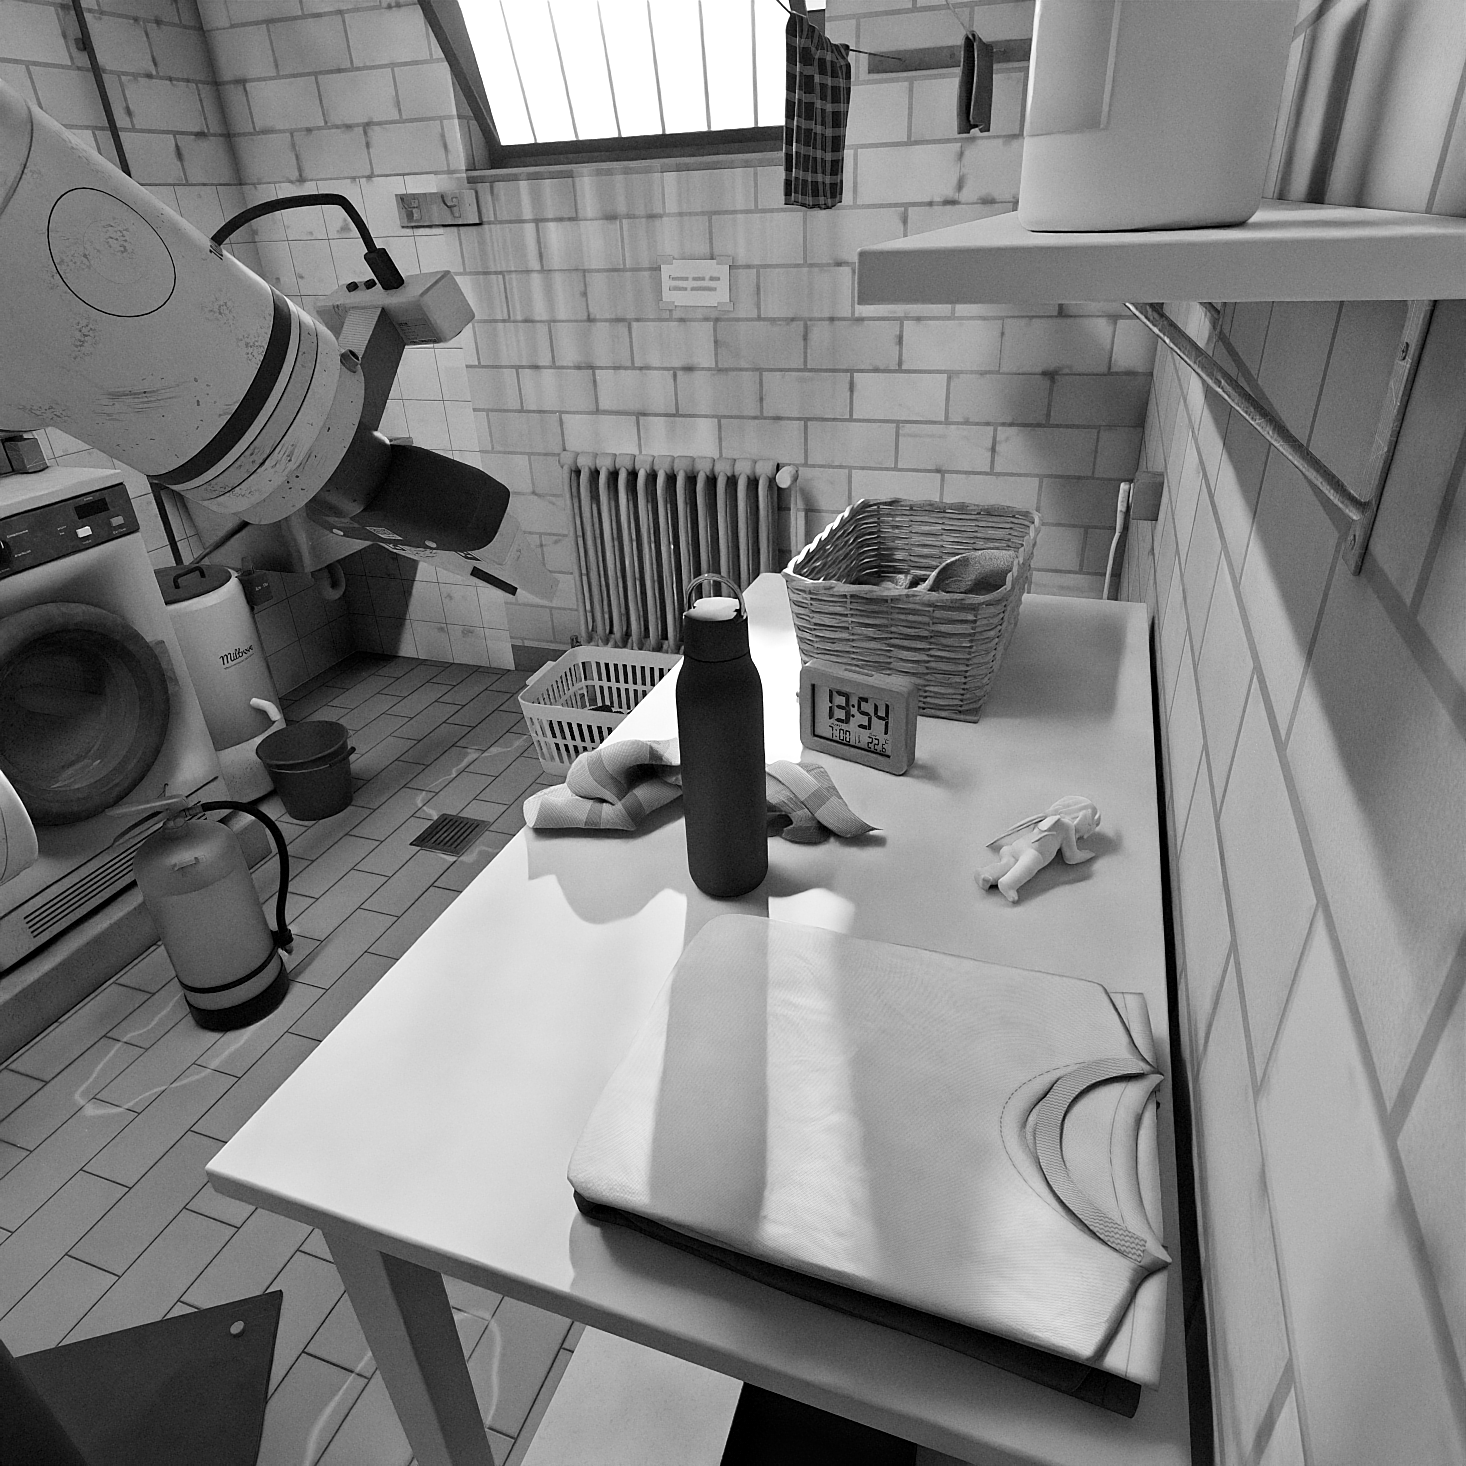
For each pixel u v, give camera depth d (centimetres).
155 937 213.5
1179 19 31.3
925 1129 58.8
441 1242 57.2
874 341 245.2
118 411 37.4
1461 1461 23.4
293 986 200.5
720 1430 105.1
